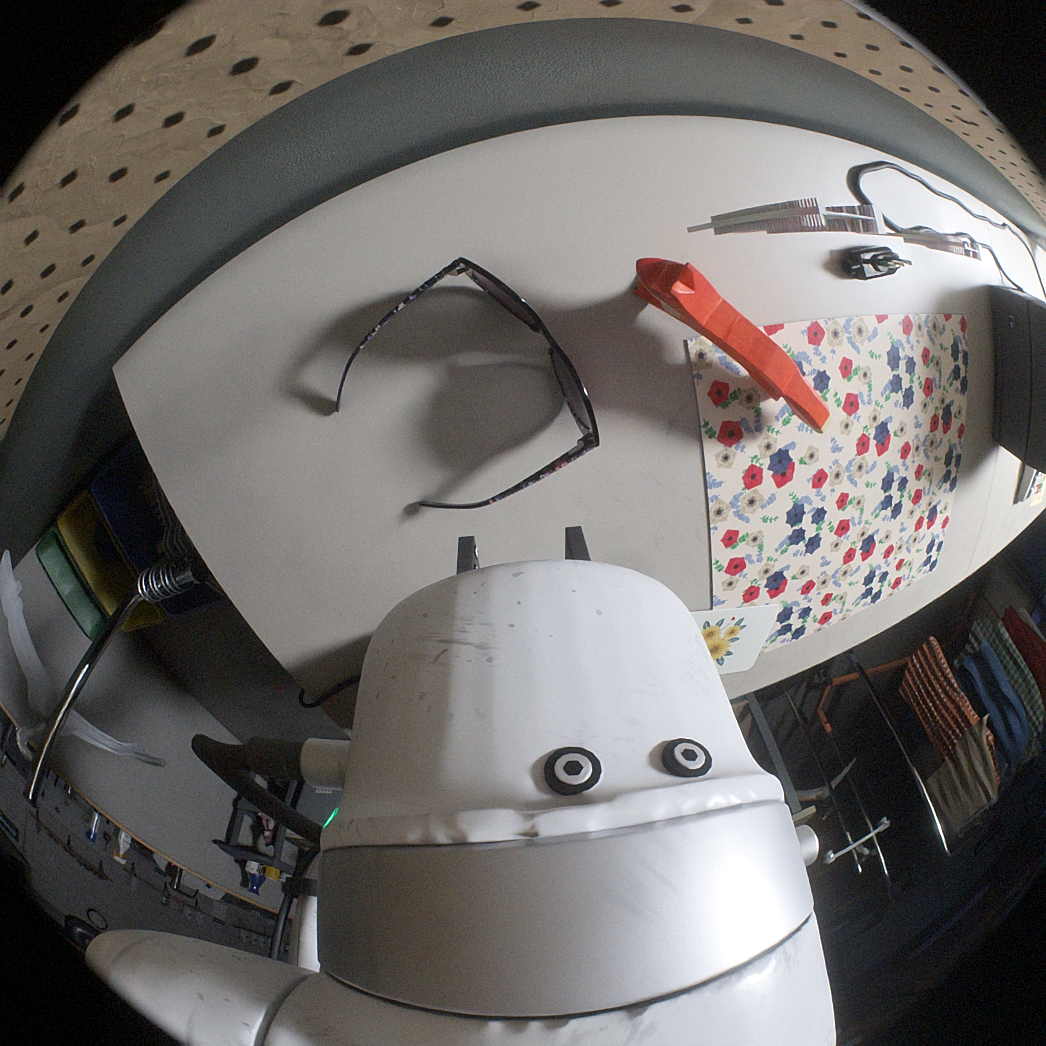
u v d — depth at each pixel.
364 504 0.322
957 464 0.317
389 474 0.311
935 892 1.449
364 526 0.332
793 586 0.387
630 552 0.355
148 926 1.318
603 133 0.189
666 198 0.214
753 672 0.459
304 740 2.080
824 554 0.369
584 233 0.229
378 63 0.080
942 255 0.194
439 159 0.197
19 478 0.226
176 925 1.806
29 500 0.352
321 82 0.063
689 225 0.224
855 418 0.294
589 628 0.068
